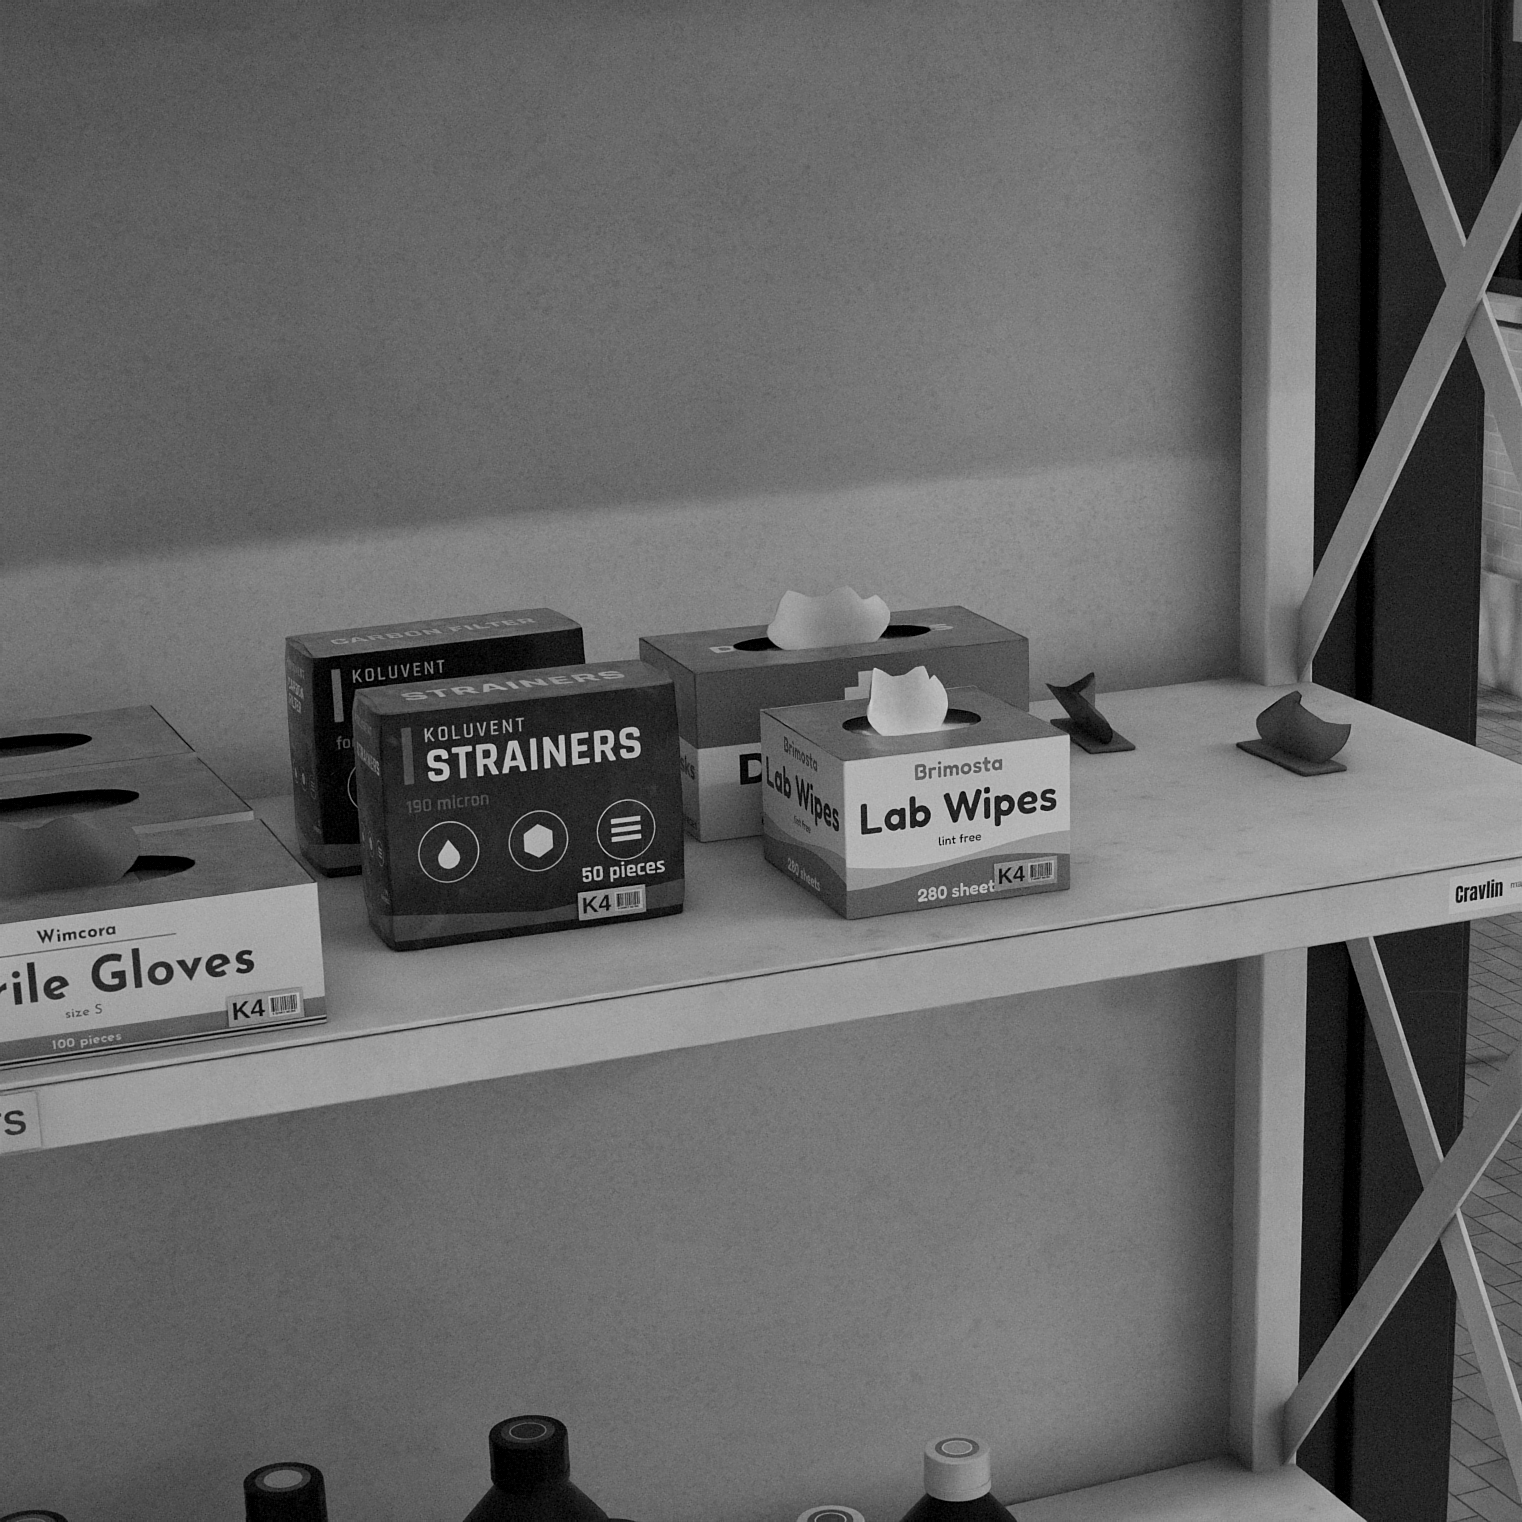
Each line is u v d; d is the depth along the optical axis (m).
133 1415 1.893
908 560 1.966
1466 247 1.798
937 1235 2.093
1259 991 2.087
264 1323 1.914
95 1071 1.380
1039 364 1.970
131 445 1.754
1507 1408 1.923
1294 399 1.986
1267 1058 2.099
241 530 1.791
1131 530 2.025
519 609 1.871
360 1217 1.923
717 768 1.699
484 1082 1.935
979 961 1.549
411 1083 1.443
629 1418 2.033
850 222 1.896
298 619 1.818
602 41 1.807
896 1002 1.535
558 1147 1.966
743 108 1.851
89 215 1.713
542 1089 1.952
